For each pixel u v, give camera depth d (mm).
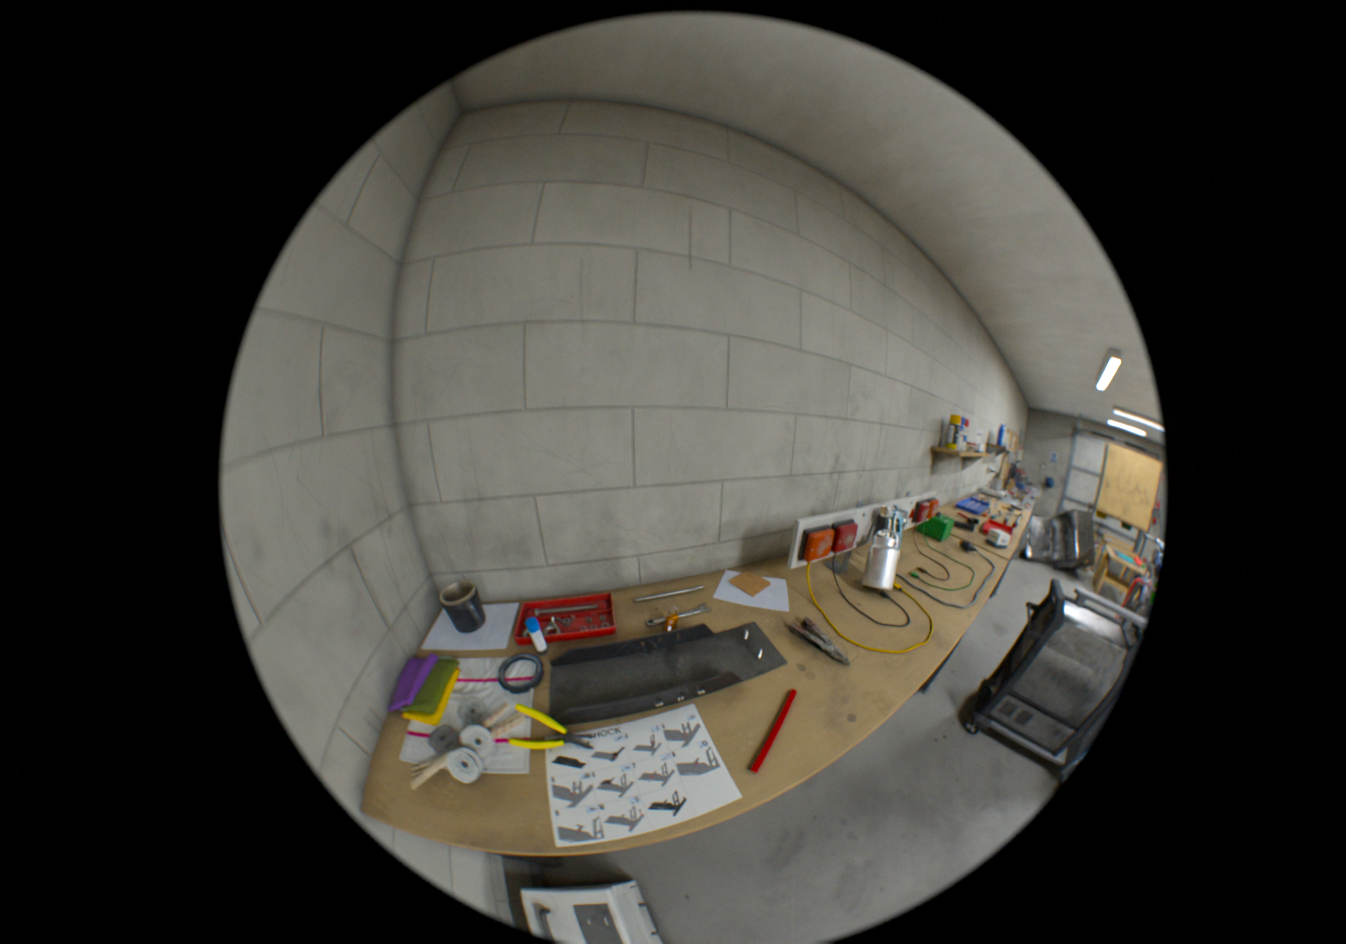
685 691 391
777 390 724
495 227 355
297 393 120
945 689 928
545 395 524
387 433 373
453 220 302
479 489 519
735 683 435
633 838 169
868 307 764
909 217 615
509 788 195
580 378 541
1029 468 3207
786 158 492
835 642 520
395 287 296
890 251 735
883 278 756
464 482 501
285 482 112
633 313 537
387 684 242
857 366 812
